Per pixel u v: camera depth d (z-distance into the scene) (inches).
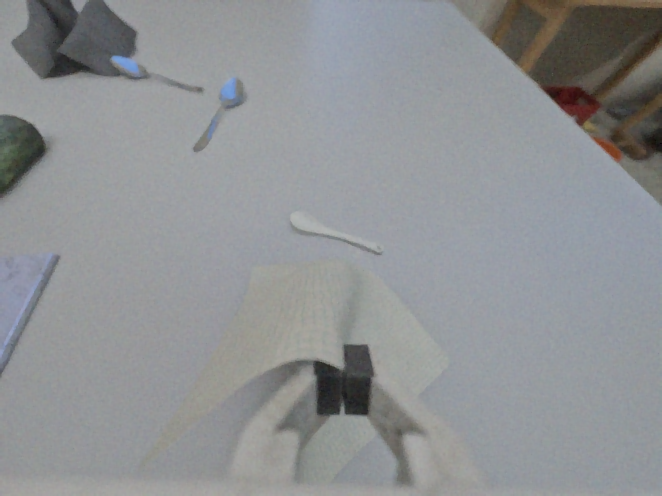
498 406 8.77
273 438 2.02
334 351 2.96
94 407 8.18
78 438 7.75
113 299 10.03
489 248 12.25
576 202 14.20
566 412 8.79
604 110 85.59
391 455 7.92
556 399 8.98
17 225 11.58
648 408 8.98
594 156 16.50
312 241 11.94
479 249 12.19
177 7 26.09
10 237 11.24
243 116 16.83
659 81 81.99
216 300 10.22
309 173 14.32
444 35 25.82
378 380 2.67
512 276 11.50
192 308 10.01
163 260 11.03
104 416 8.07
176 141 15.17
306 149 15.40
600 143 58.39
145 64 19.73
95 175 13.42
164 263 10.96
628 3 46.94
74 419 7.99
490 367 9.43
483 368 9.39
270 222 12.39
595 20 64.39
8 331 8.90
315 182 13.98
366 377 2.74
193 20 24.58
